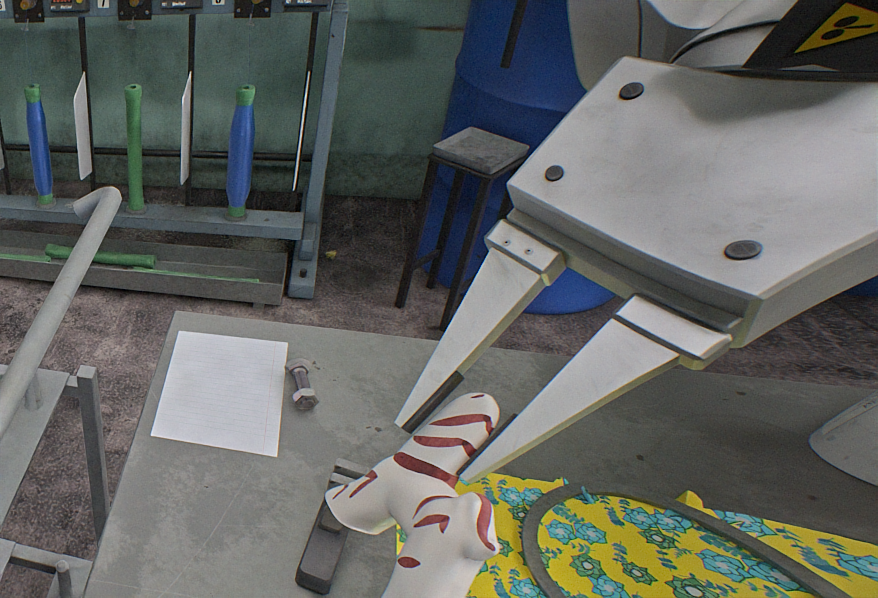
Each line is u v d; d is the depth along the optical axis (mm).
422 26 2148
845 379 1697
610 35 282
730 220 229
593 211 251
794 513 610
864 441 625
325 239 2371
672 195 238
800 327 1826
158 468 718
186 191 2155
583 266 273
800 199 223
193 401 784
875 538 596
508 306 283
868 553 586
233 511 670
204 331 874
